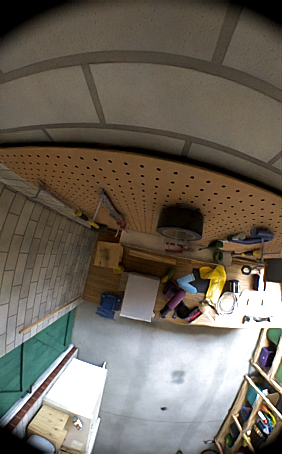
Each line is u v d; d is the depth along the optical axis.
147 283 0.886
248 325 0.938
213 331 1.706
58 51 0.055
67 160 0.189
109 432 1.195
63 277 1.115
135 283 0.884
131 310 0.849
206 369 1.557
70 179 0.260
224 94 0.076
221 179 0.160
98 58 0.064
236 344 1.646
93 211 0.518
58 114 0.120
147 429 1.243
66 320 1.471
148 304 0.859
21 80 0.073
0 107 0.099
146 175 0.197
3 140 0.165
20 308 0.621
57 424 0.554
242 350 1.617
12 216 0.527
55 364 1.133
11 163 0.214
